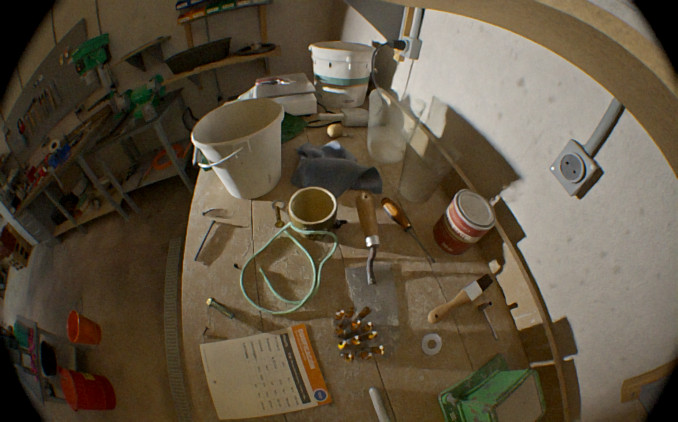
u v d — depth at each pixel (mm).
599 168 153
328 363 297
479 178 452
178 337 899
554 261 269
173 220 1368
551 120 224
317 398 258
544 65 186
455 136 497
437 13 359
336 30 1119
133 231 1254
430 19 395
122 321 826
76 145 627
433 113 555
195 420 613
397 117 691
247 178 412
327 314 347
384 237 447
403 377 286
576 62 101
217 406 220
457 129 482
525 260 345
